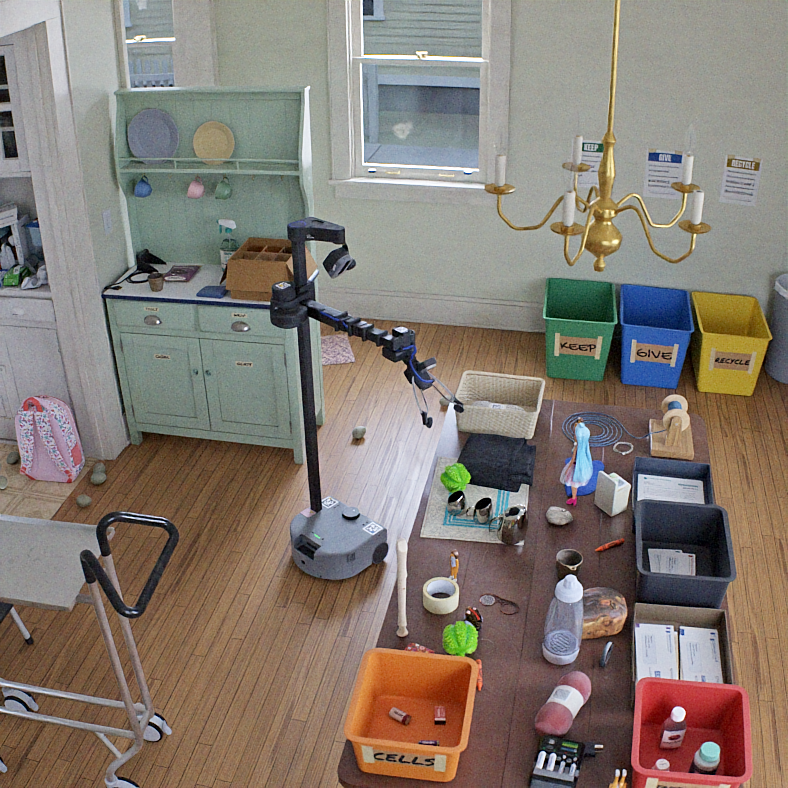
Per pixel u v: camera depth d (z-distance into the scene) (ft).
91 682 10.502
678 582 7.817
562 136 16.302
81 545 8.165
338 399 16.194
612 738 6.846
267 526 13.168
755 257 16.683
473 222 17.523
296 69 16.596
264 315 13.192
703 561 8.614
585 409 11.081
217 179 13.640
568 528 9.139
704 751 6.165
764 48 14.653
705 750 6.172
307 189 13.218
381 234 18.026
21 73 11.401
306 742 9.829
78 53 12.039
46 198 12.338
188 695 10.393
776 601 11.574
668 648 7.590
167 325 13.610
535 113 16.182
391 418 15.646
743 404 15.933
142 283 13.840
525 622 8.012
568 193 6.122
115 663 8.166
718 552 8.402
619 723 6.974
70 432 13.752
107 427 14.286
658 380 16.365
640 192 16.537
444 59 16.152
